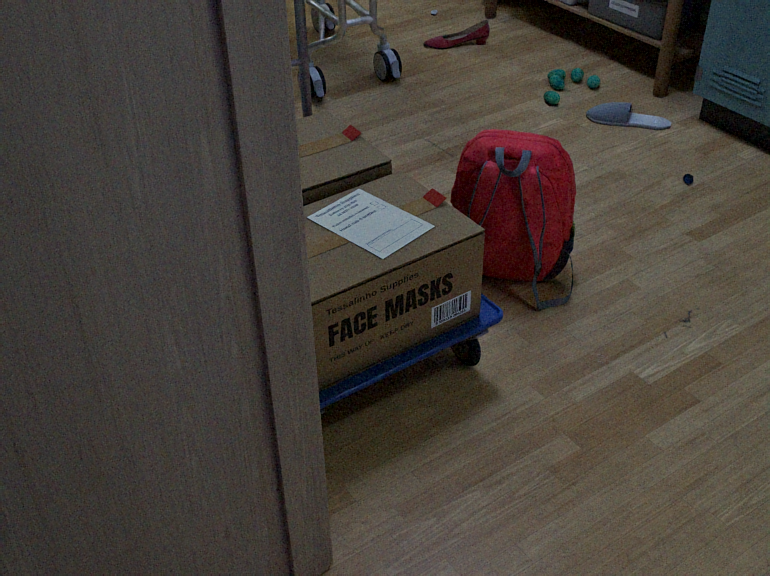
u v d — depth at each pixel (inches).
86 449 42.42
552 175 80.86
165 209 38.59
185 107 36.79
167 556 49.63
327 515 60.69
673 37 116.68
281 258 46.61
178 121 36.91
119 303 39.52
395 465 71.18
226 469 49.08
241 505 51.35
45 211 35.29
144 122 36.00
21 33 31.48
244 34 38.46
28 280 36.30
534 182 79.86
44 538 43.54
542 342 82.58
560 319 85.15
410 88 125.31
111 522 45.75
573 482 69.57
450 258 69.19
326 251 67.73
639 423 74.39
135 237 38.37
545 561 63.94
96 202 36.44
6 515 41.45
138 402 42.95
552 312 85.99
